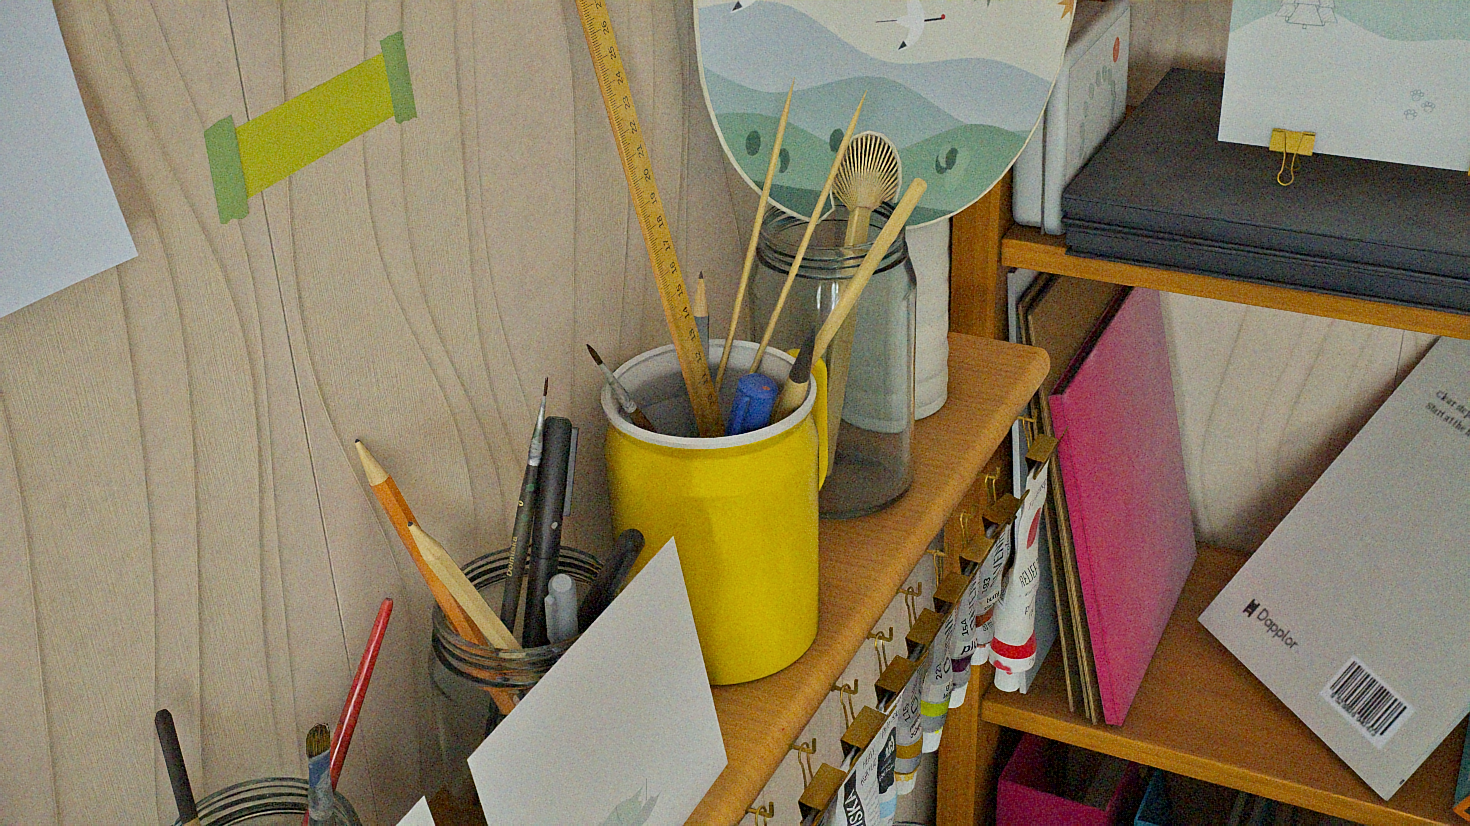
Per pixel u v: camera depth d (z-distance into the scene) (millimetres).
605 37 656
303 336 546
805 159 773
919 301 879
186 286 494
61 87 431
